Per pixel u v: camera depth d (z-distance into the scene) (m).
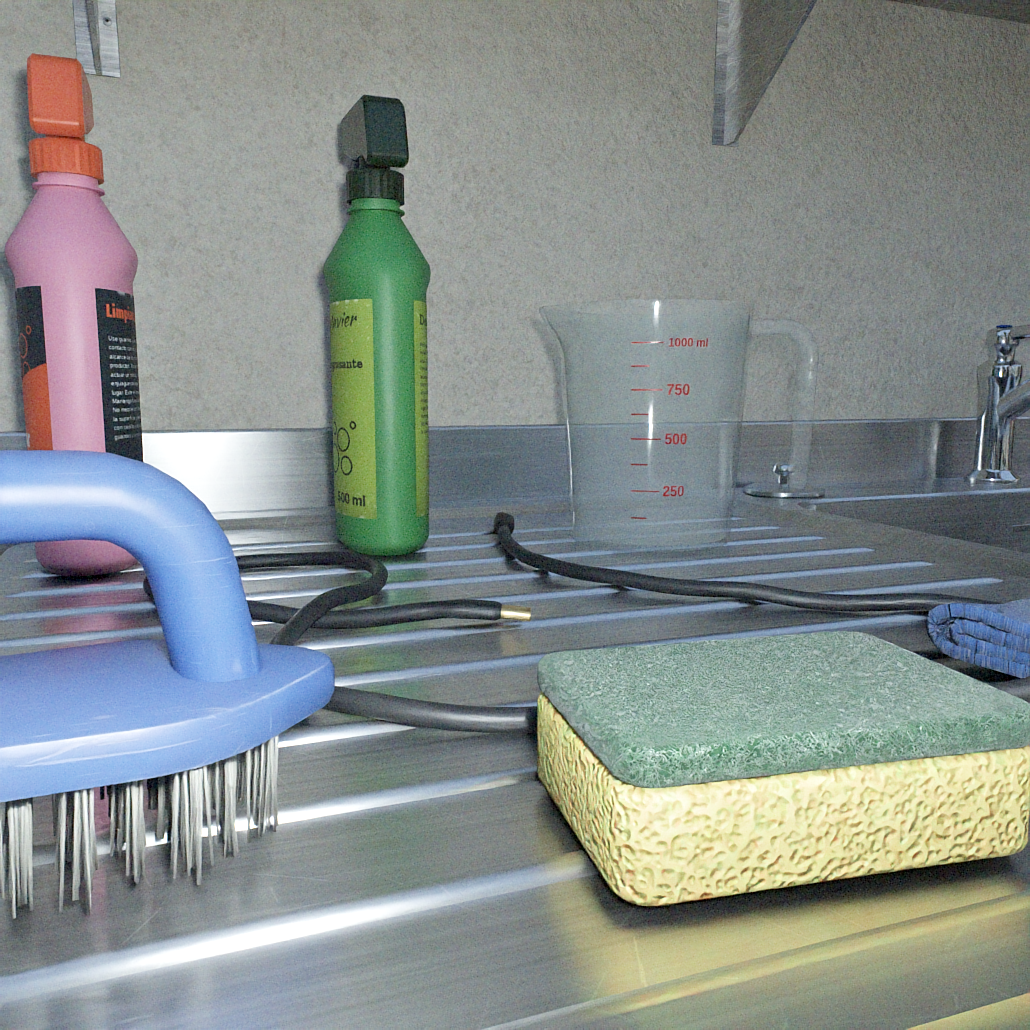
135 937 0.166
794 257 0.818
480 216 0.711
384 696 0.262
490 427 0.720
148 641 0.217
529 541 0.566
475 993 0.151
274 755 0.195
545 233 0.732
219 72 0.633
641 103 0.747
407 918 0.172
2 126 0.593
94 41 0.578
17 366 0.613
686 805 0.169
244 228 0.652
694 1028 0.134
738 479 0.809
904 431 0.868
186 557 0.183
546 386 0.750
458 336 0.718
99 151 0.467
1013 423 0.845
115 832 0.199
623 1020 0.136
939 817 0.184
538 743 0.222
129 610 0.402
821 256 0.828
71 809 0.179
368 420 0.501
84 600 0.420
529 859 0.193
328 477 0.680
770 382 0.826
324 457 0.677
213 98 0.634
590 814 0.185
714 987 0.143
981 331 0.906
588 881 0.184
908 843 0.183
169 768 0.169
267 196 0.654
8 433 0.603
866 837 0.180
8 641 0.348
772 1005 0.139
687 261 0.781
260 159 0.650
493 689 0.299
